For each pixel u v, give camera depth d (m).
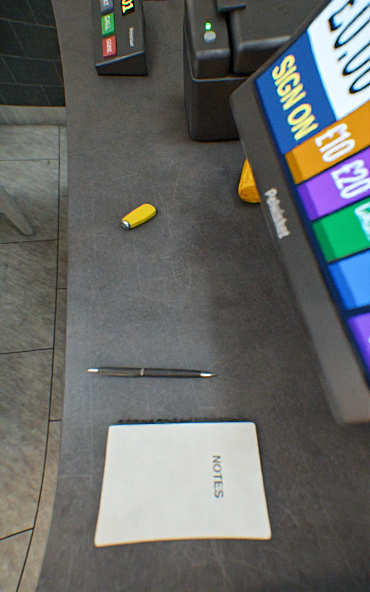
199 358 0.395
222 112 0.525
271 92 0.314
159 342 0.405
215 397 0.375
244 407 0.370
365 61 0.262
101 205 0.508
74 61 0.666
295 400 0.374
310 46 0.299
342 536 0.324
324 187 0.249
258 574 0.312
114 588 0.309
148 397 0.374
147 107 0.616
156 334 0.409
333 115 0.264
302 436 0.357
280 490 0.335
